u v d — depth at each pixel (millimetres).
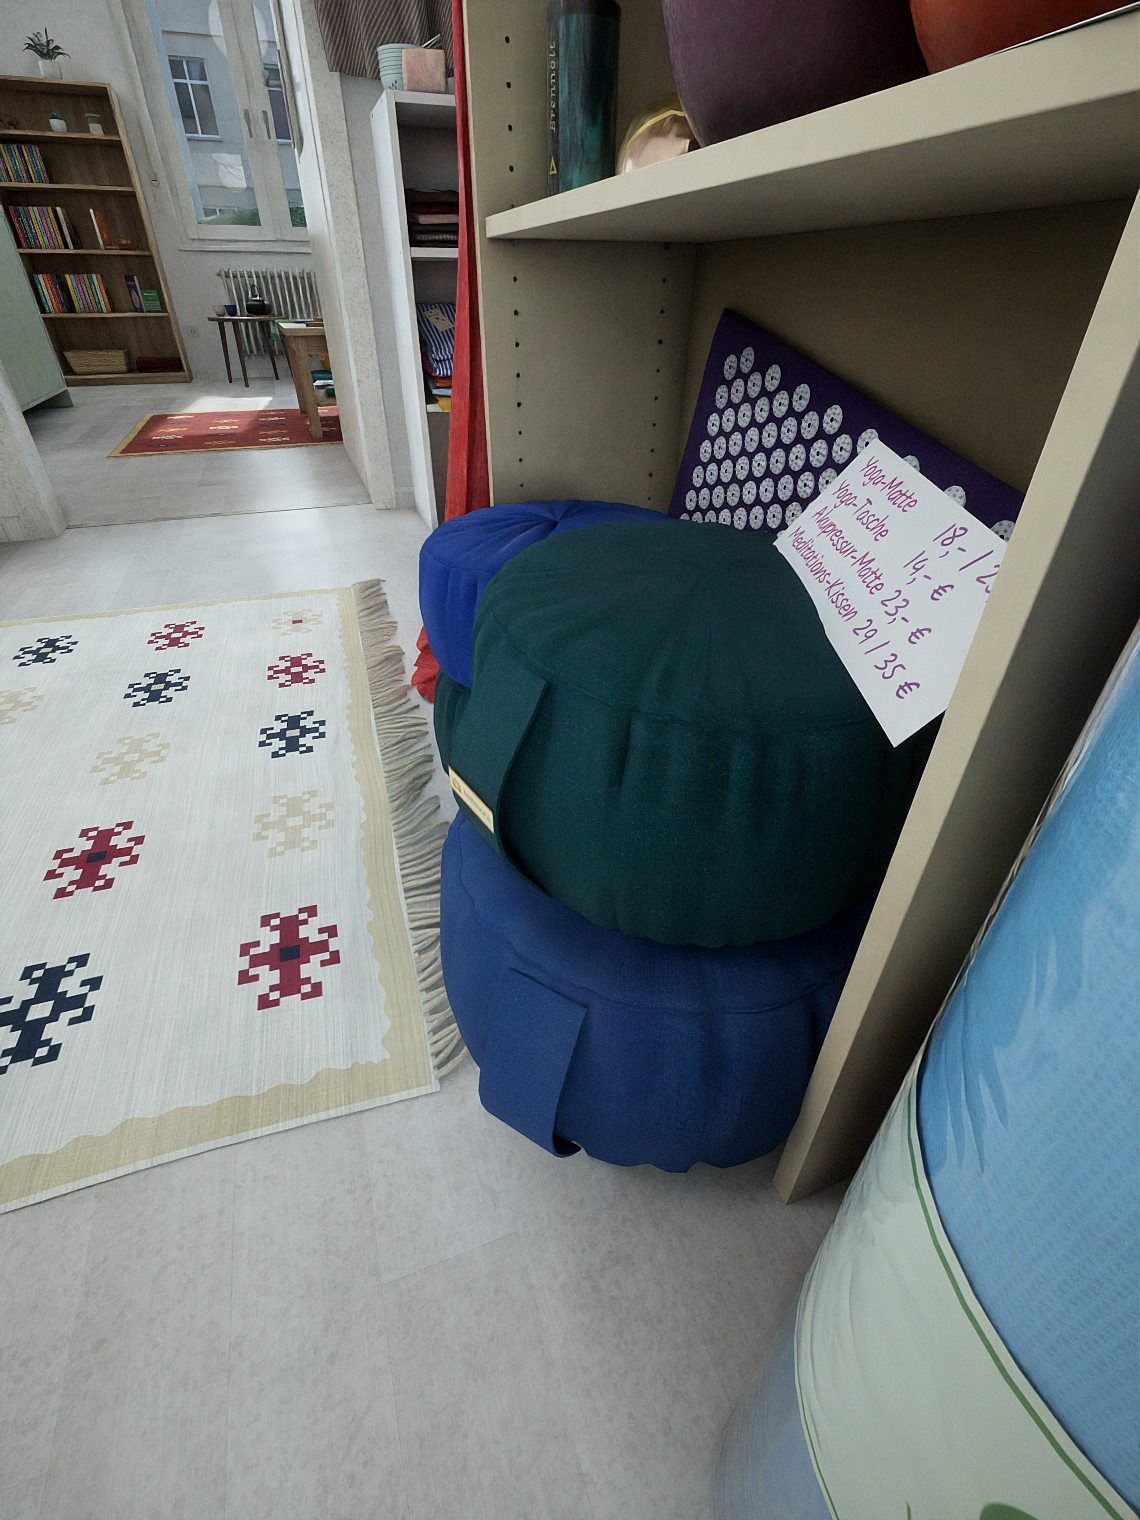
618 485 956
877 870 433
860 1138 483
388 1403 417
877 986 362
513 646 401
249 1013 636
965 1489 148
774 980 434
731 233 680
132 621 1384
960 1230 141
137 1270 473
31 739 1023
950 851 312
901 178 343
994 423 520
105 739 1021
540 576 449
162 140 4513
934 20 289
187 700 1118
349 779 940
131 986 660
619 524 532
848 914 480
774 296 718
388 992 656
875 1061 416
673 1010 422
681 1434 406
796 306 691
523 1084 449
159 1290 464
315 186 1924
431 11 1553
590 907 429
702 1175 525
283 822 864
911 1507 169
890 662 354
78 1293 462
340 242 1729
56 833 845
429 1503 383
